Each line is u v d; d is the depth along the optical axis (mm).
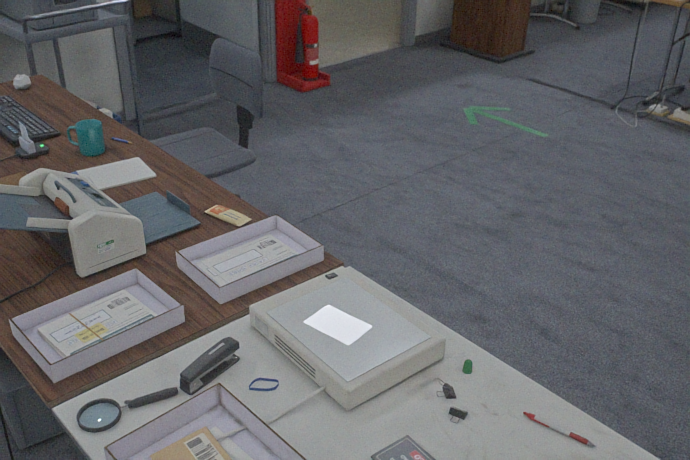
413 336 1529
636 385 2626
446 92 5136
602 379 2649
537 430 1392
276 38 5086
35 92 2851
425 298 3050
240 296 1739
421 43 6117
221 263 1842
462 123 4663
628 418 2486
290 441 1357
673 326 2922
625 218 3659
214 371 1504
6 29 3213
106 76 4399
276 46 5116
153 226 1980
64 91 2866
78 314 1642
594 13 6715
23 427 2281
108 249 1790
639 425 2460
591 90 5229
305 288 1671
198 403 1378
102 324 1613
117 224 1780
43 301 1707
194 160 3104
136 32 5882
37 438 2329
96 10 3374
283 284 1784
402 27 6001
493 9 5638
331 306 1612
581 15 6717
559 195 3854
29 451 2313
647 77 5493
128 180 2220
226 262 1846
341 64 5611
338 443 1355
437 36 6241
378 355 1476
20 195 1865
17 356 1542
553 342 2822
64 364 1474
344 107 4857
